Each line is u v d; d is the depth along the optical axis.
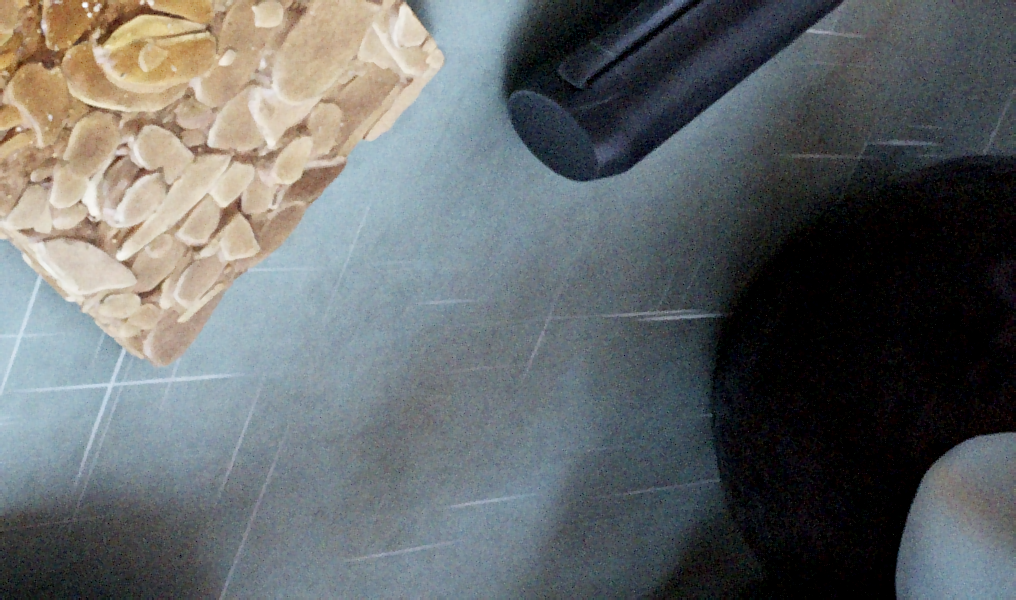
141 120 0.260
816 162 0.376
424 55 0.287
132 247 0.268
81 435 0.287
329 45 0.273
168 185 0.267
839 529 0.348
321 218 0.298
